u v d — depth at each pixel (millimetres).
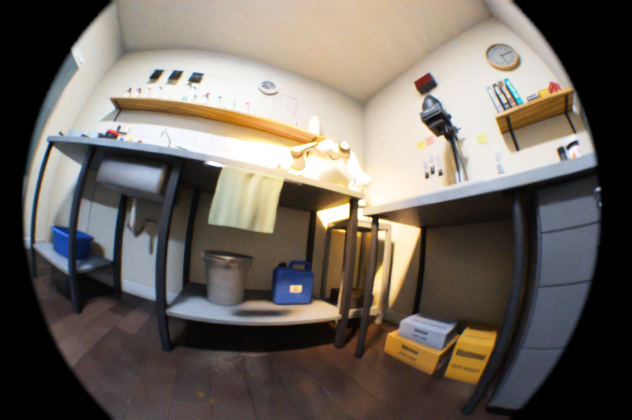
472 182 418
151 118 949
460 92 832
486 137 696
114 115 742
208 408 237
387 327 1059
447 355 492
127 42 544
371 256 810
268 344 774
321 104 1723
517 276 228
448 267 882
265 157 1373
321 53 1357
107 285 625
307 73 1652
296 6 813
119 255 726
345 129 1812
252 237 1255
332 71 1590
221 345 652
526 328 143
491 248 639
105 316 354
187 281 932
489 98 616
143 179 557
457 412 154
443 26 655
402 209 669
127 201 835
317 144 1253
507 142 557
